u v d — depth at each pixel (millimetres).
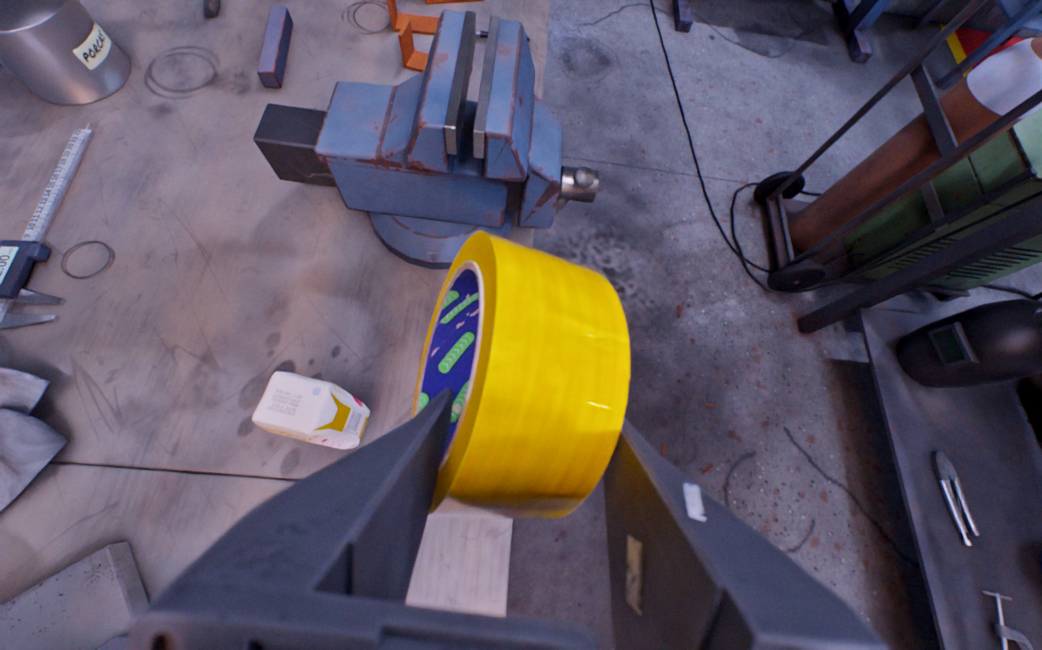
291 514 65
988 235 925
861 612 1159
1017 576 1014
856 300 1246
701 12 2076
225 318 368
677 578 75
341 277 395
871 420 1375
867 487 1291
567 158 1631
